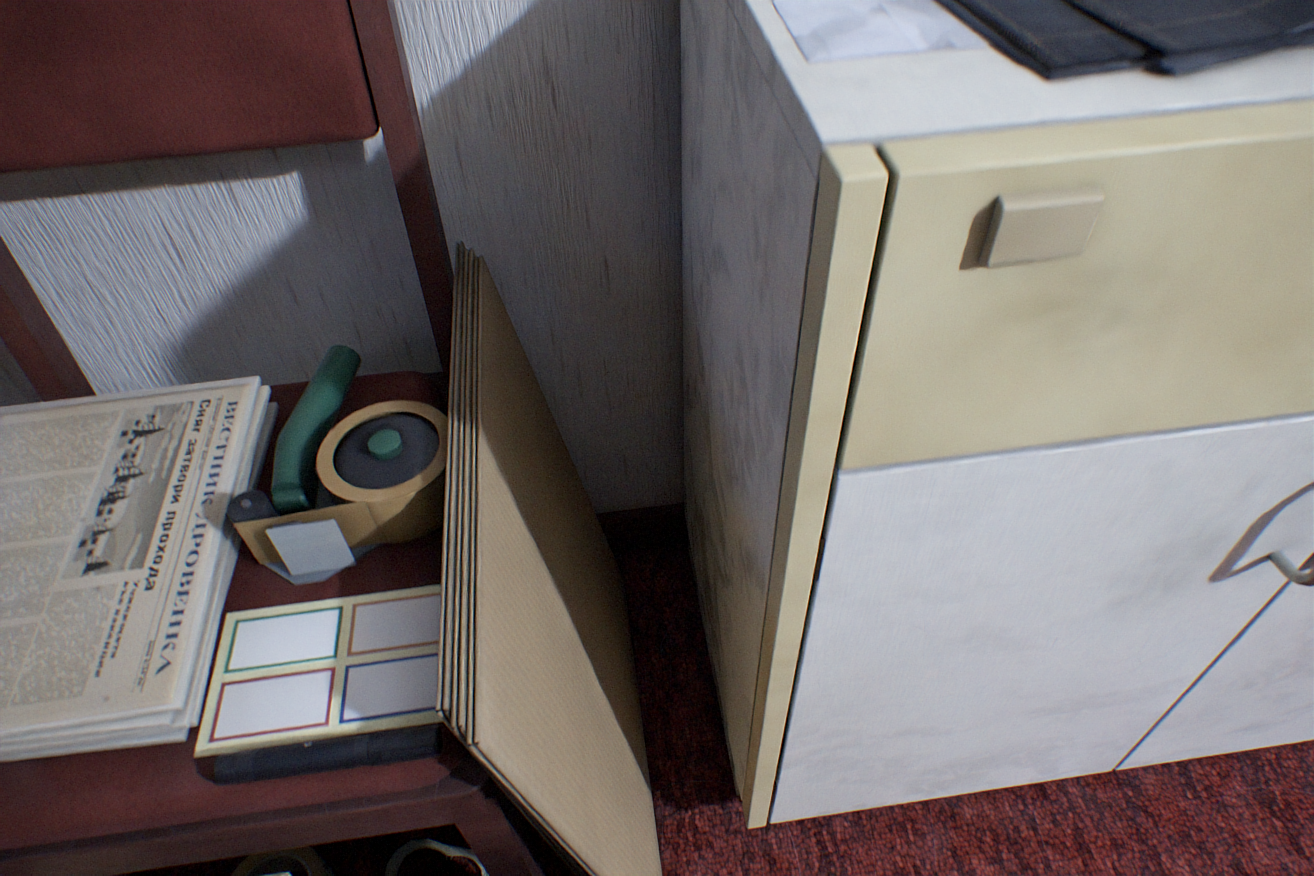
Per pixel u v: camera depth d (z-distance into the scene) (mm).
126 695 513
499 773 483
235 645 565
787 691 641
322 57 594
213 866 913
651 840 881
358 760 499
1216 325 413
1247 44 379
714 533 834
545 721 585
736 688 808
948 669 652
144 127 607
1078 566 564
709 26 549
